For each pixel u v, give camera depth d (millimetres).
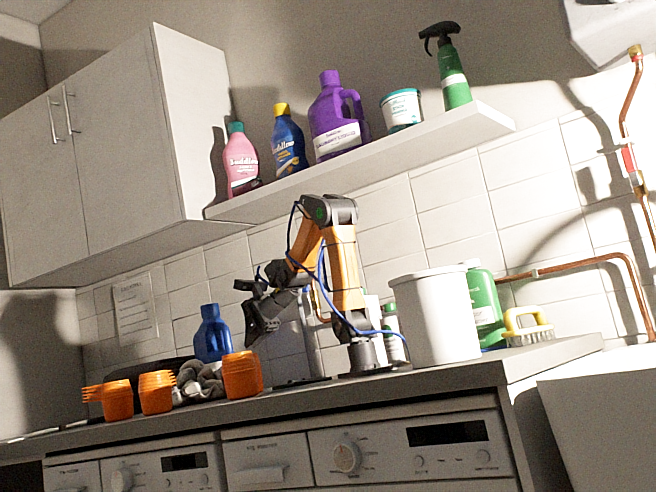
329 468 1180
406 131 1543
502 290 1636
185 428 1360
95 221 2105
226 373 1415
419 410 1085
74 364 2554
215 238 2192
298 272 1644
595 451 939
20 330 2420
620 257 1460
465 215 1700
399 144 1559
